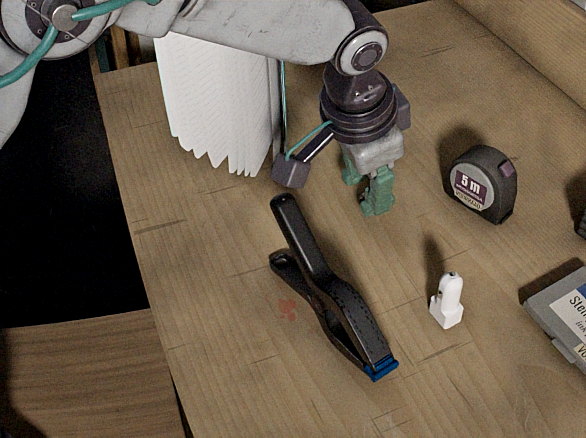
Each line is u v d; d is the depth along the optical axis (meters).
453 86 0.888
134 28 0.373
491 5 0.998
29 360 0.651
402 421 0.472
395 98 0.580
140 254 0.617
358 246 0.642
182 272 0.601
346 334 0.547
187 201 0.686
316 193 0.707
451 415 0.477
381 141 0.560
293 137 0.788
